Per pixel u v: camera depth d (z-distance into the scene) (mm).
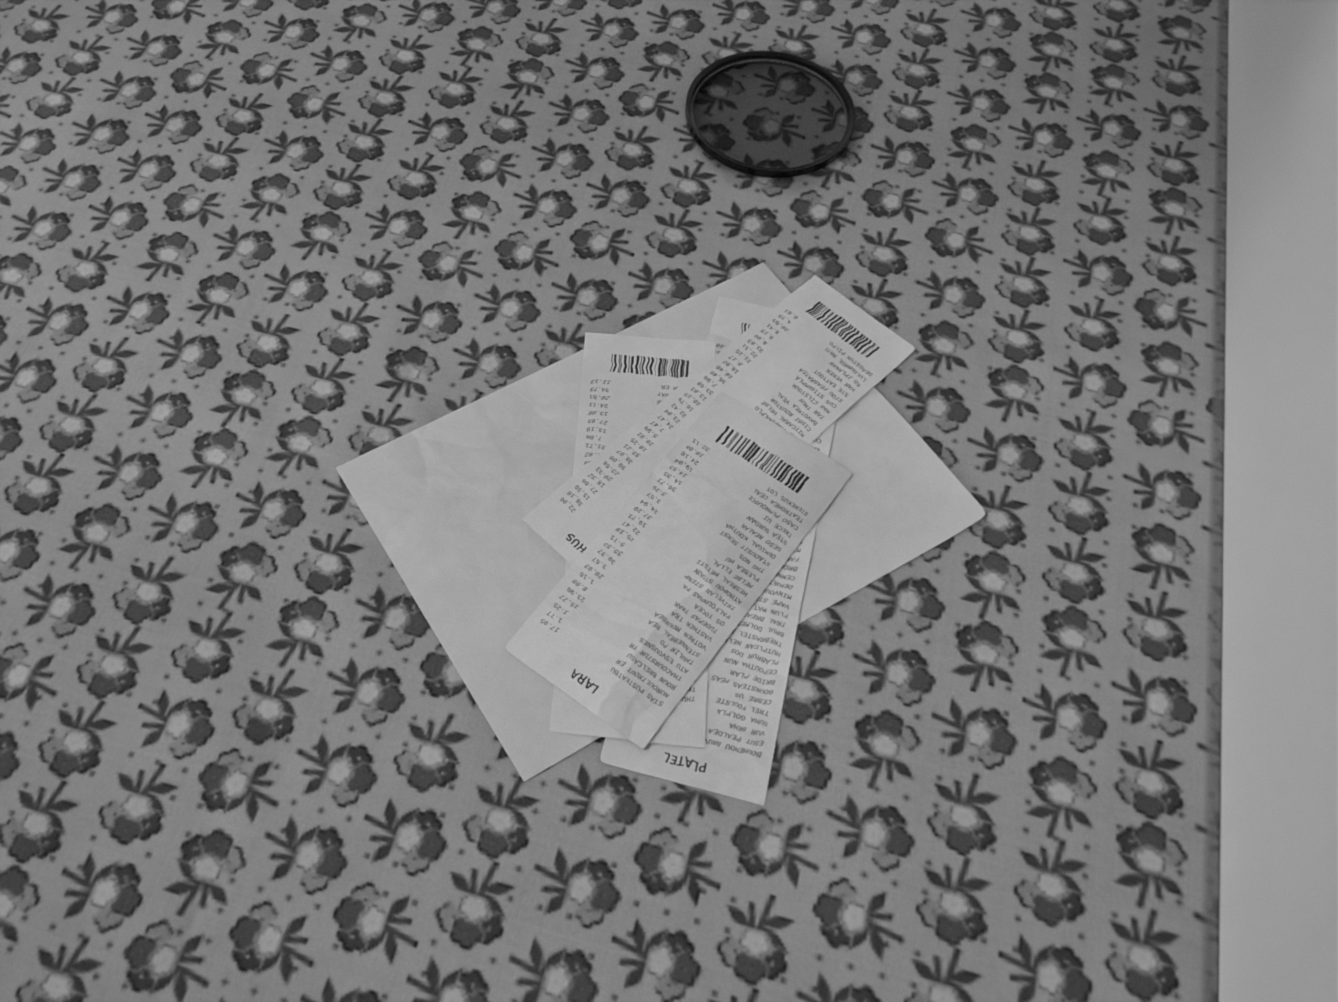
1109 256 661
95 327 638
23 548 575
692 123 699
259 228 670
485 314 642
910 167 693
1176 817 513
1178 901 497
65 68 731
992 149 700
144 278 653
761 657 547
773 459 596
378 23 751
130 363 626
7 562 571
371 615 558
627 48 740
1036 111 714
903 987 481
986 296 648
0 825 512
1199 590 565
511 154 697
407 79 727
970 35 746
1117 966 485
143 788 519
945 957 486
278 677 544
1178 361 627
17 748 528
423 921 493
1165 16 754
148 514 584
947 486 589
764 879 501
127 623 556
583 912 495
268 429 607
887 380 622
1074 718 535
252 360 627
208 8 757
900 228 671
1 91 722
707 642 549
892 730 532
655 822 512
